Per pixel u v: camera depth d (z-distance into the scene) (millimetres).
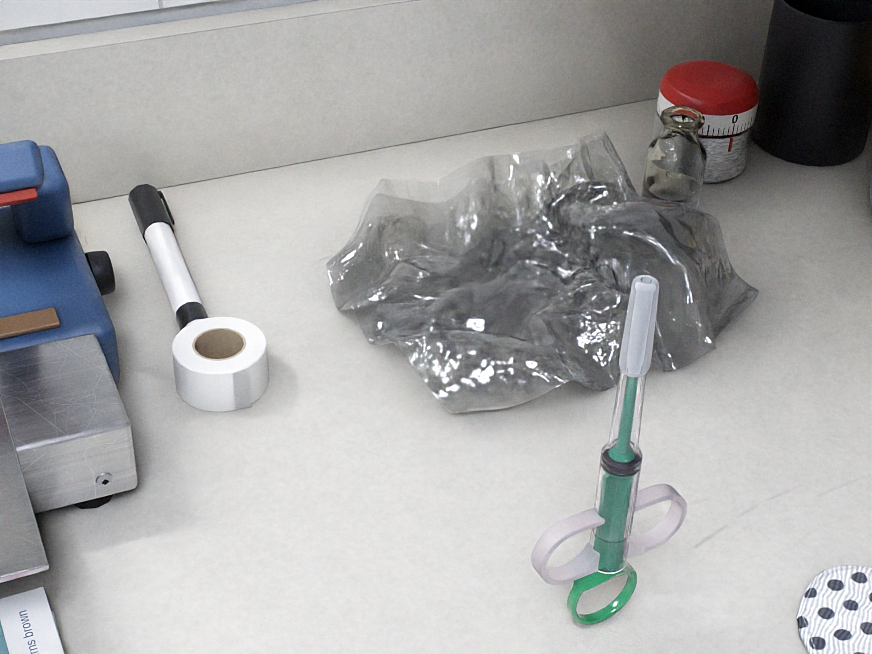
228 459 681
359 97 892
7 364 655
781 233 857
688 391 735
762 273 823
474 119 937
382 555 635
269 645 592
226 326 724
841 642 599
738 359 757
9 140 815
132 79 823
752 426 714
